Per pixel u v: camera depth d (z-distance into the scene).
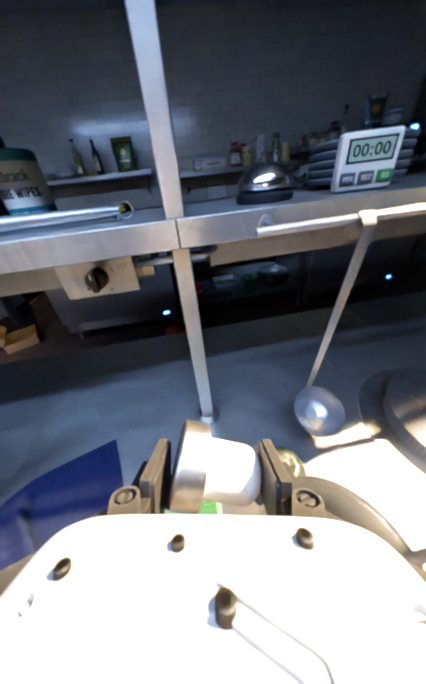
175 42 1.895
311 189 0.471
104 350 0.753
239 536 0.058
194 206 0.401
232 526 0.061
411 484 0.352
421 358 0.574
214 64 1.999
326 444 0.417
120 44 1.855
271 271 2.756
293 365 0.601
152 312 2.437
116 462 0.429
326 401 0.424
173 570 0.050
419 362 0.564
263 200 0.299
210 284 2.872
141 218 0.306
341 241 0.421
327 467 0.385
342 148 0.284
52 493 0.394
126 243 0.260
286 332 0.732
